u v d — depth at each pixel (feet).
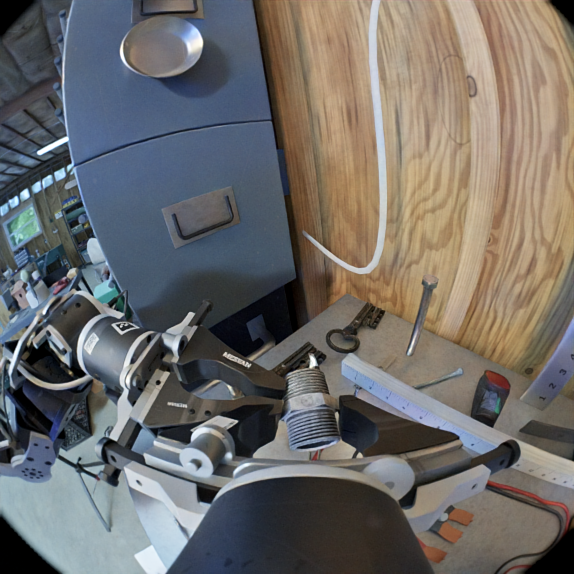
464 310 0.893
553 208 0.513
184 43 0.537
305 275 1.934
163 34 0.456
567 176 0.385
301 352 1.031
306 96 1.326
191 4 0.435
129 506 1.688
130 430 0.288
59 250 11.049
